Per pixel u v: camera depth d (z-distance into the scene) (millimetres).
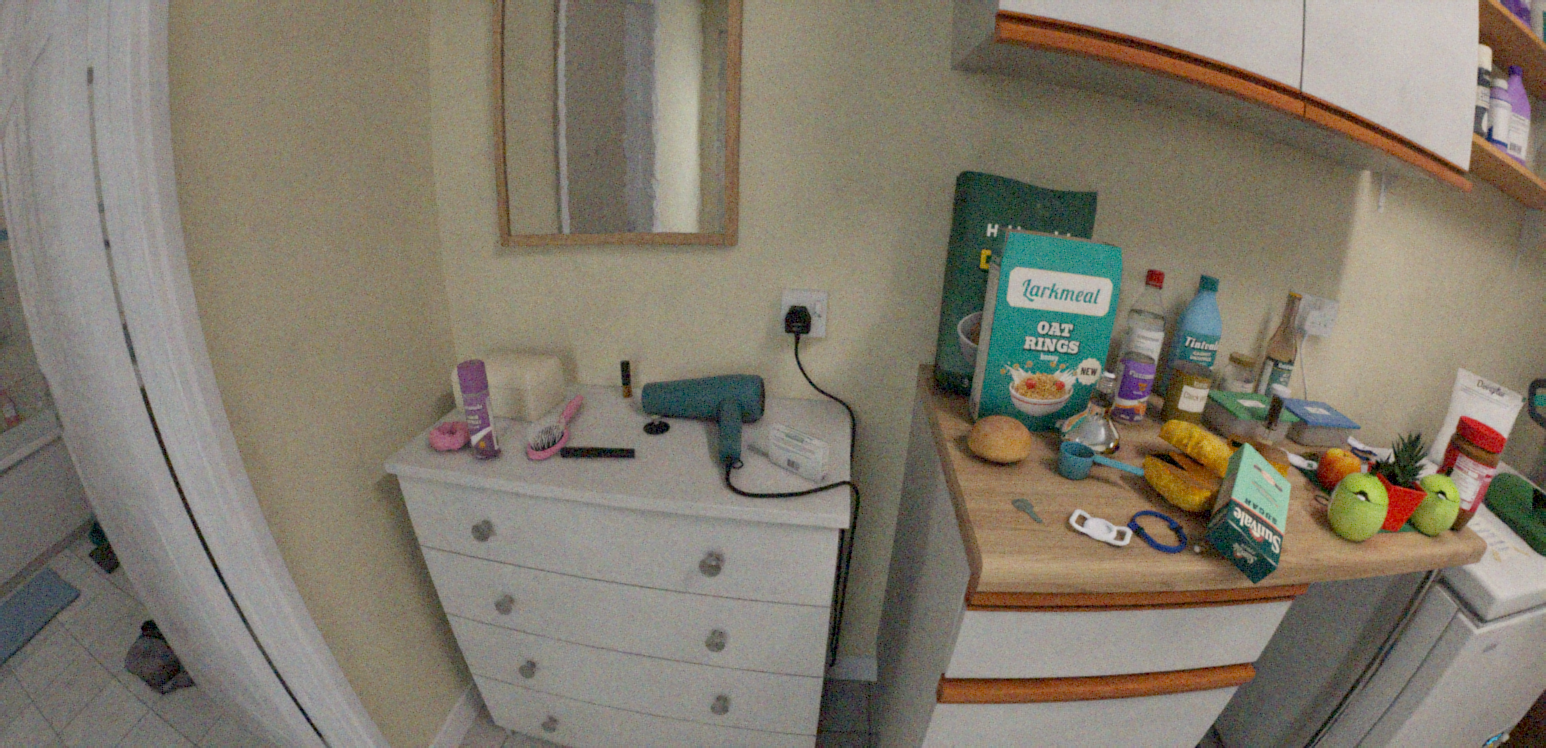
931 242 986
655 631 919
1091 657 610
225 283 557
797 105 911
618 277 1071
